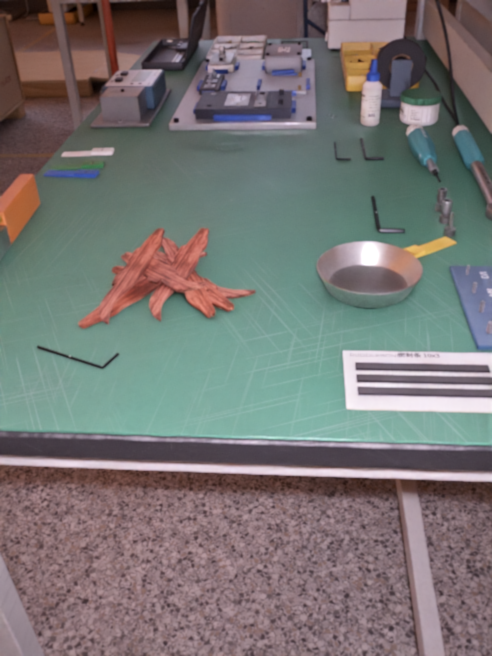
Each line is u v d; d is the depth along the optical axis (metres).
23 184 0.861
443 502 1.429
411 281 0.681
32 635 0.858
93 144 1.109
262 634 1.197
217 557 1.336
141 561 1.334
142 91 1.197
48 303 0.702
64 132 3.573
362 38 1.576
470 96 1.157
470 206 0.861
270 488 1.480
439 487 1.464
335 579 1.285
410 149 1.037
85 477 1.526
